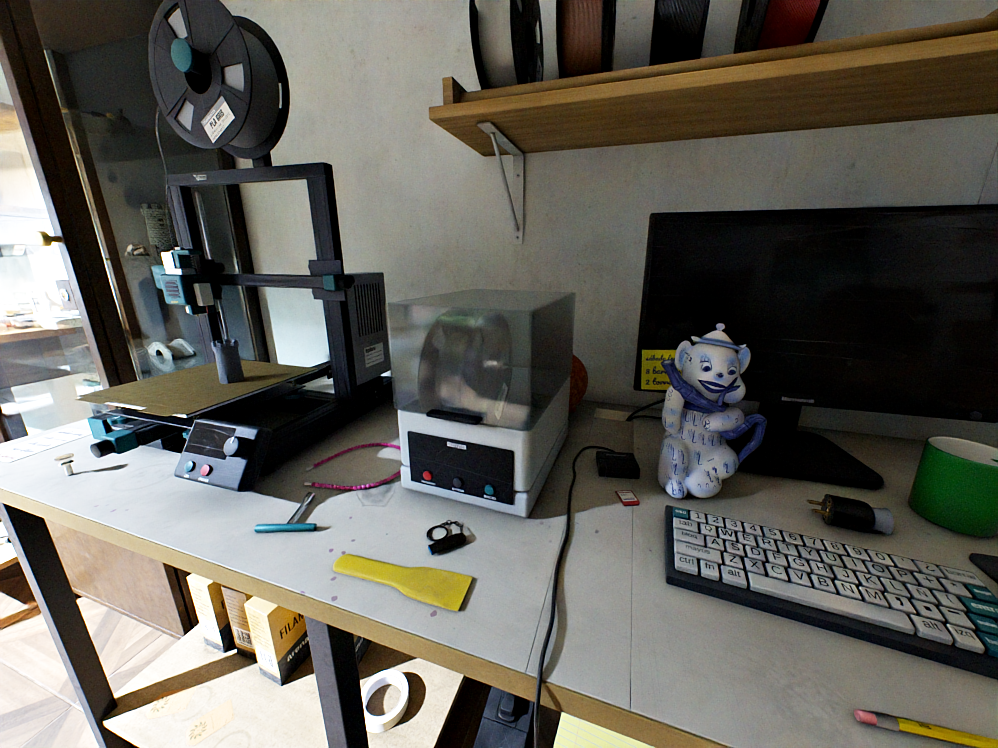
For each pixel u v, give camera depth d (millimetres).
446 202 854
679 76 474
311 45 860
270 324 1125
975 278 508
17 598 1208
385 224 918
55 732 870
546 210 790
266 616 782
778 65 442
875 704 276
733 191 679
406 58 800
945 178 589
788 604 344
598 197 752
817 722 265
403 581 371
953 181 587
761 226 562
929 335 532
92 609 1171
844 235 537
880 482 530
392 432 700
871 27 572
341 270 641
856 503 446
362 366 737
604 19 508
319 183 614
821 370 574
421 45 784
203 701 807
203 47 530
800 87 472
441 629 329
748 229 567
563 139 680
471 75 768
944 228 507
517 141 693
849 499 453
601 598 360
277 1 858
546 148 736
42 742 852
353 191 922
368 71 833
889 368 551
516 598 359
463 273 886
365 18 806
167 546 423
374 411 795
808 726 262
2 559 1135
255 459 480
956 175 585
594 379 852
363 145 882
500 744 741
